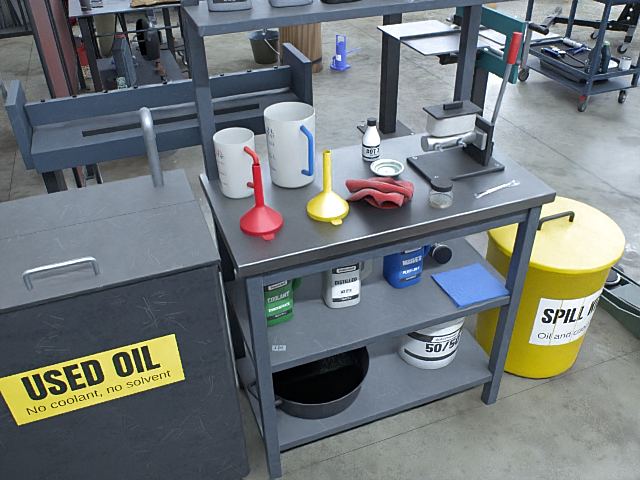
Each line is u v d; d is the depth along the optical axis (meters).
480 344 2.286
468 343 2.133
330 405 1.806
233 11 1.337
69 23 4.547
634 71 4.195
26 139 1.793
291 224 1.466
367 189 1.501
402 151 1.792
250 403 1.929
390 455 1.934
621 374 2.201
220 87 2.056
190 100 2.042
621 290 2.458
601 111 4.285
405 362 2.063
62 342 1.278
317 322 1.720
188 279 1.308
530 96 4.547
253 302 1.428
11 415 1.336
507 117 4.215
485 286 1.823
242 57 5.477
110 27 4.945
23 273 1.197
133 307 1.295
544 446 1.949
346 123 4.172
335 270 1.679
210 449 1.656
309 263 1.438
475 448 1.949
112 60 4.554
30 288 1.217
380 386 1.975
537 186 1.602
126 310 1.293
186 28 1.417
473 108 1.594
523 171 1.674
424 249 1.854
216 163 1.642
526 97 4.530
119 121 1.976
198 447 1.633
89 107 1.930
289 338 1.667
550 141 3.877
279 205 1.543
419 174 1.669
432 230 1.486
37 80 5.078
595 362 2.254
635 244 2.894
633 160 3.636
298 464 1.913
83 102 1.915
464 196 1.564
